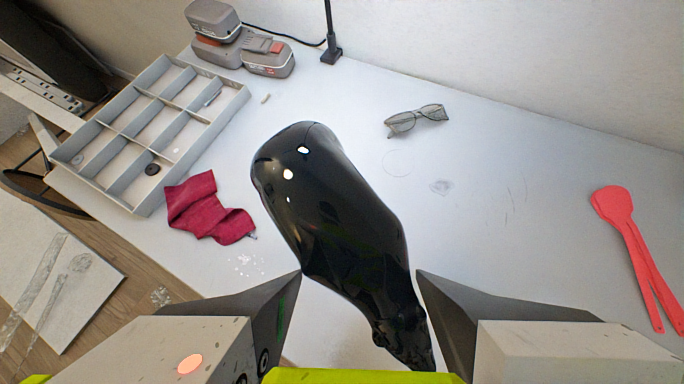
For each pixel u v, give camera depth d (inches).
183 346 2.18
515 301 2.89
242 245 14.71
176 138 18.52
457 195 14.72
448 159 15.76
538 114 16.50
